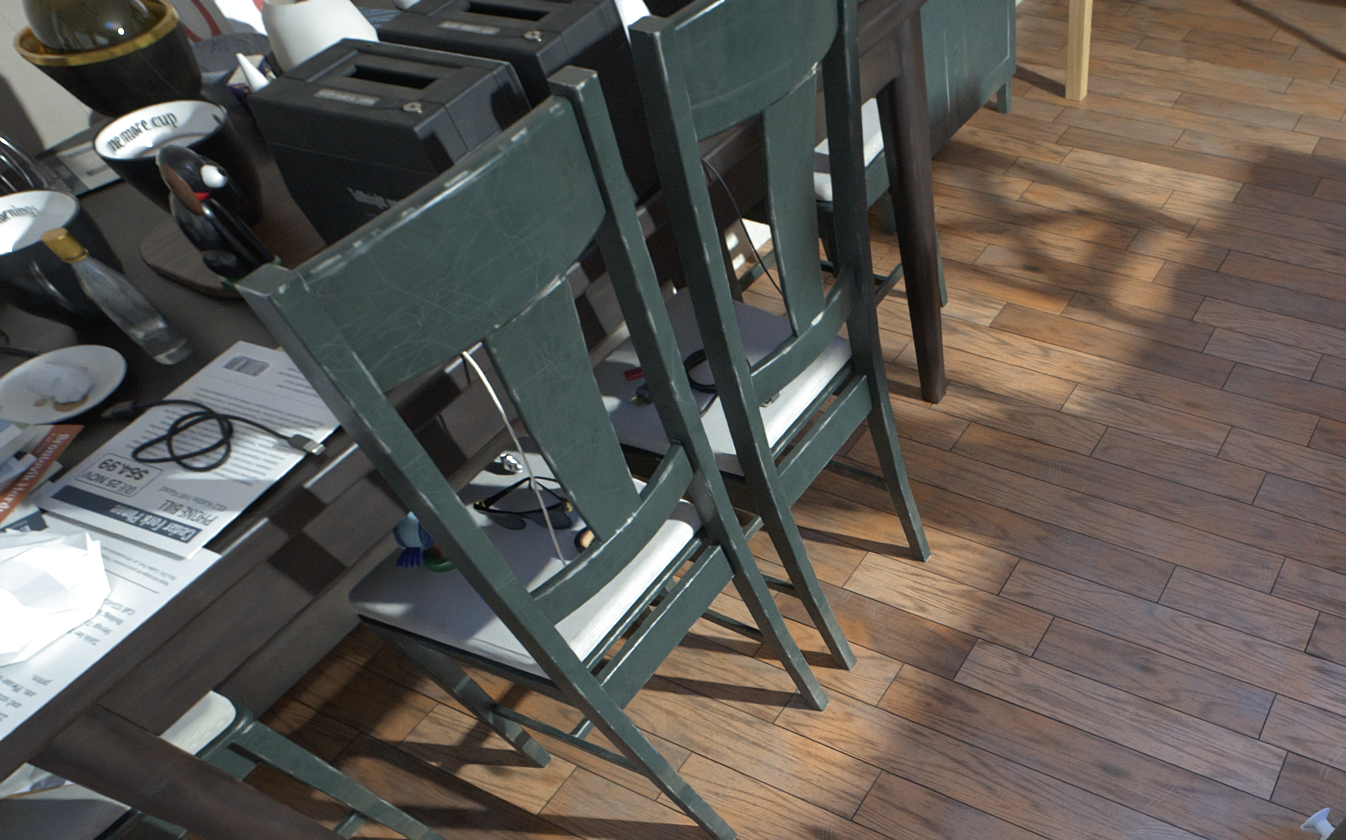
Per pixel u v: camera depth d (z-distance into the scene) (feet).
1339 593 5.423
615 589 3.542
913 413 6.382
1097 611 5.403
